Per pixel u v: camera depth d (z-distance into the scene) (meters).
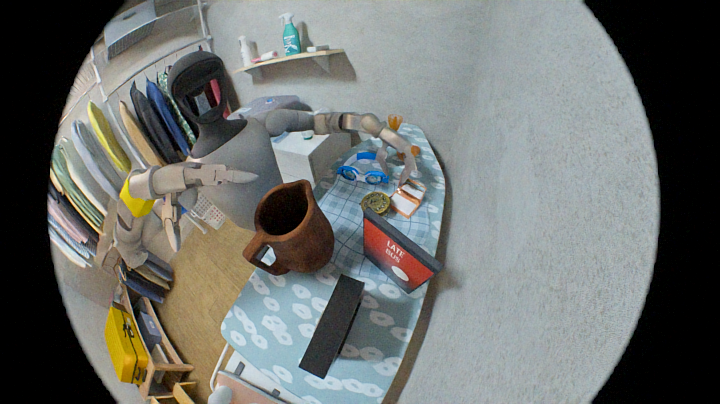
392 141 0.401
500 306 0.142
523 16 0.090
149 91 0.470
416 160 0.594
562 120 0.087
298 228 0.234
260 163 0.358
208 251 1.309
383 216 0.452
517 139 0.197
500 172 0.250
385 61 0.662
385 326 0.292
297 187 0.285
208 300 1.026
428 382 0.187
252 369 0.236
